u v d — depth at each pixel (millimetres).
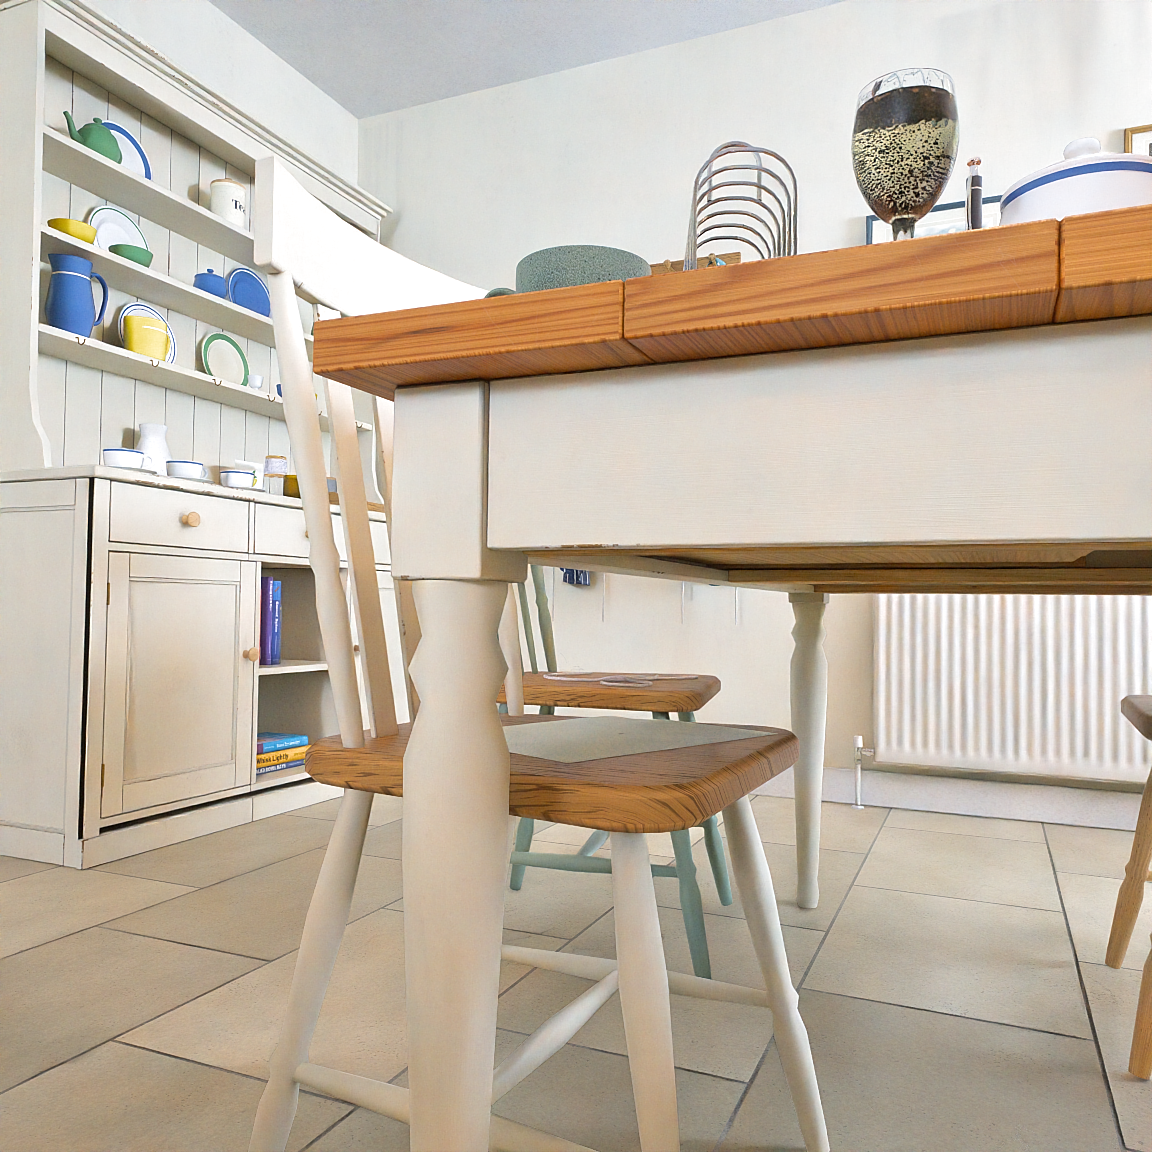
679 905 1837
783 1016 986
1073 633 2557
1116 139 2619
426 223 3528
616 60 3236
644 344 520
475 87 3433
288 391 848
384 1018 1318
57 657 2103
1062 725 2560
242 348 3051
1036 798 2627
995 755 2624
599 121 3254
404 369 582
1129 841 2424
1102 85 2637
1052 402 471
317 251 921
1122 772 2500
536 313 533
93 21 2343
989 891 1964
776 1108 1096
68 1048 1224
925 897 1915
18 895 1855
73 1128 1040
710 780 719
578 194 3278
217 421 2979
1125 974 1525
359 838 847
